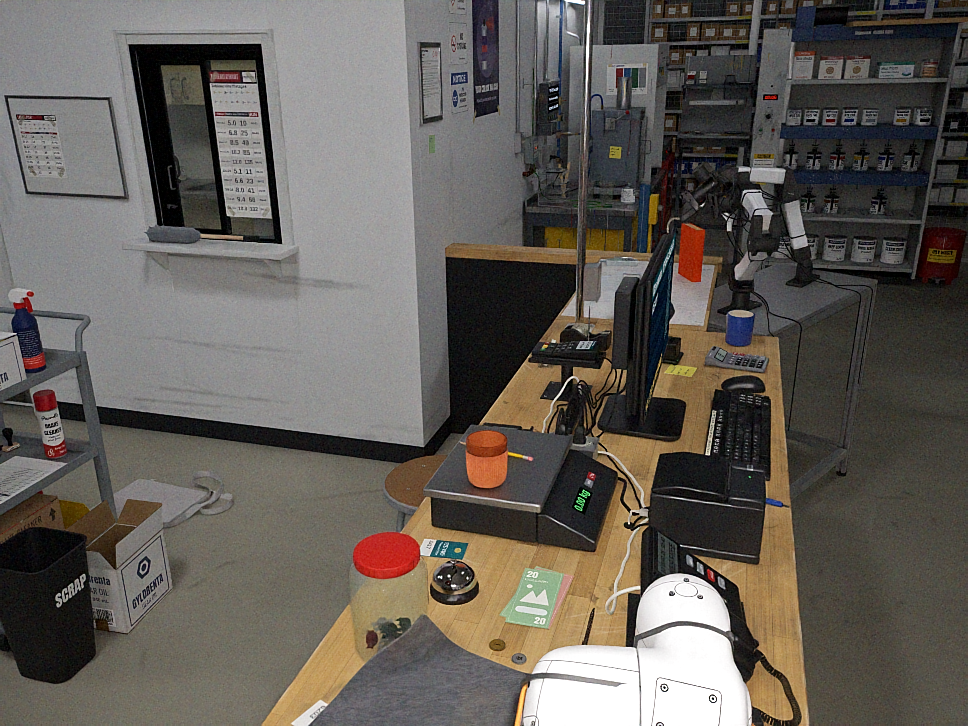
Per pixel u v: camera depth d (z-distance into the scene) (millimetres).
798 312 3057
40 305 4242
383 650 1233
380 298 3659
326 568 3141
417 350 3693
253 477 3816
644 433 1966
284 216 3646
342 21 3292
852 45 6518
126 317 4109
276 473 3848
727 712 631
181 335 4049
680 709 633
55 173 3925
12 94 3860
